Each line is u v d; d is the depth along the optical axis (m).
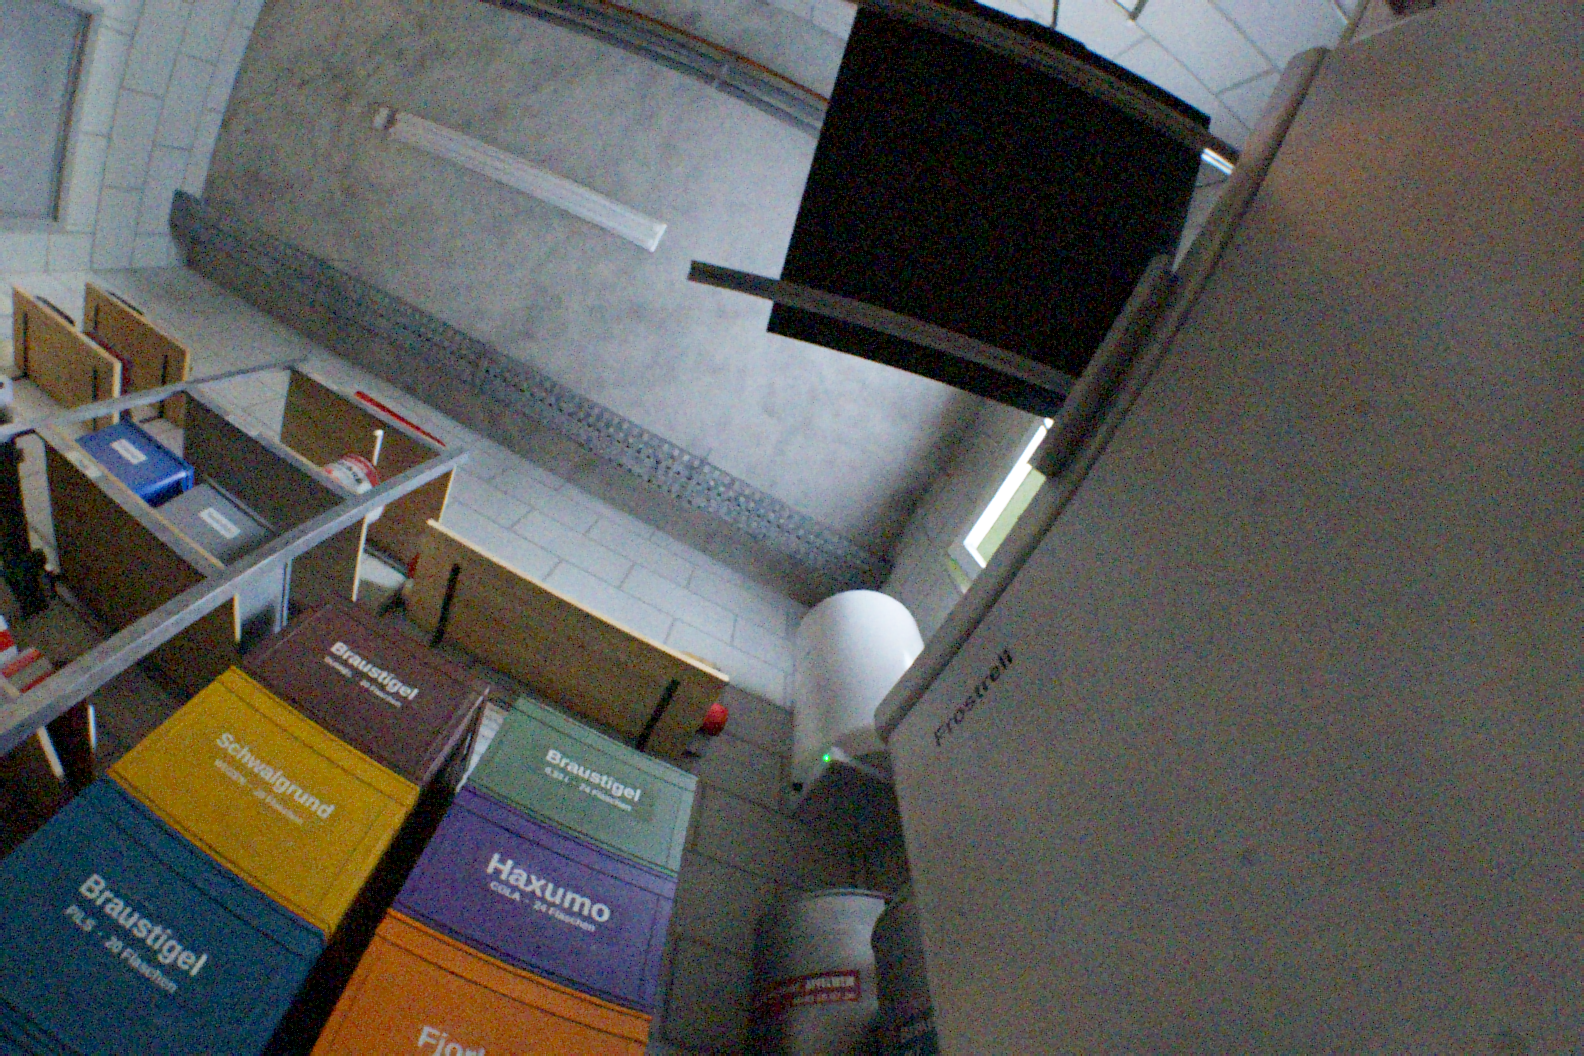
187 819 0.467
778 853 1.467
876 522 2.744
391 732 0.800
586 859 0.826
